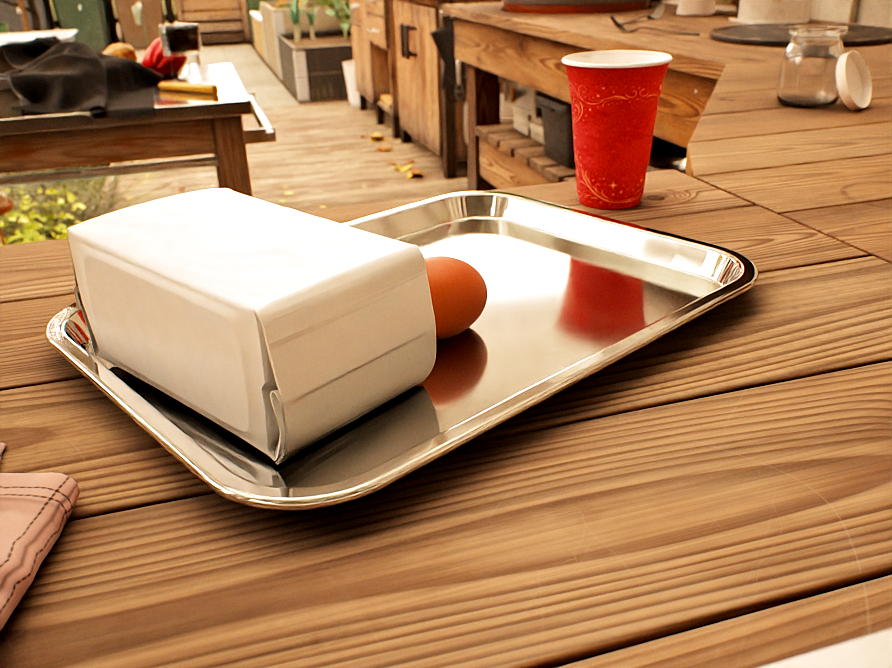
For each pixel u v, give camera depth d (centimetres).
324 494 28.6
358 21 541.0
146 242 36.2
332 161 454.3
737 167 73.5
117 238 36.8
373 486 29.2
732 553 27.9
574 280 50.2
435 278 41.2
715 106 99.3
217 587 27.1
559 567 27.5
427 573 27.4
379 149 472.2
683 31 175.6
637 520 29.6
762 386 38.1
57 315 43.4
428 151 469.5
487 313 46.1
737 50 145.3
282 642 24.9
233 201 41.3
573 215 57.1
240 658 24.4
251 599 26.6
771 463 32.6
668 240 51.9
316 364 32.2
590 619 25.4
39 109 149.9
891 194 64.8
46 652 24.8
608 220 55.3
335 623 25.5
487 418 32.9
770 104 99.5
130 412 34.3
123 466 33.6
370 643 24.8
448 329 42.0
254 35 933.1
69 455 34.5
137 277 35.1
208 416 35.6
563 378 35.7
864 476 31.6
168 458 34.0
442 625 25.3
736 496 30.7
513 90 240.6
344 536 29.3
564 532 29.1
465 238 57.8
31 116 144.5
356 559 28.2
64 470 33.5
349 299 33.0
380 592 26.7
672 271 51.1
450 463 33.2
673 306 46.3
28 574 26.8
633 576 27.1
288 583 27.2
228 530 29.7
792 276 50.0
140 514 30.7
